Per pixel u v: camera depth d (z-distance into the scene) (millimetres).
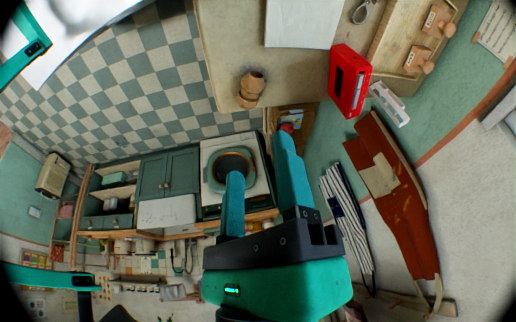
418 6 167
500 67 123
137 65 837
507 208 136
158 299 1175
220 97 291
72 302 720
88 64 660
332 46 239
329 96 351
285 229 72
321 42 227
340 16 198
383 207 567
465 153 266
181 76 1025
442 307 246
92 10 170
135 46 733
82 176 1528
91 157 1331
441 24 168
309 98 344
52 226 904
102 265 1136
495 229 160
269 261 70
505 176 150
